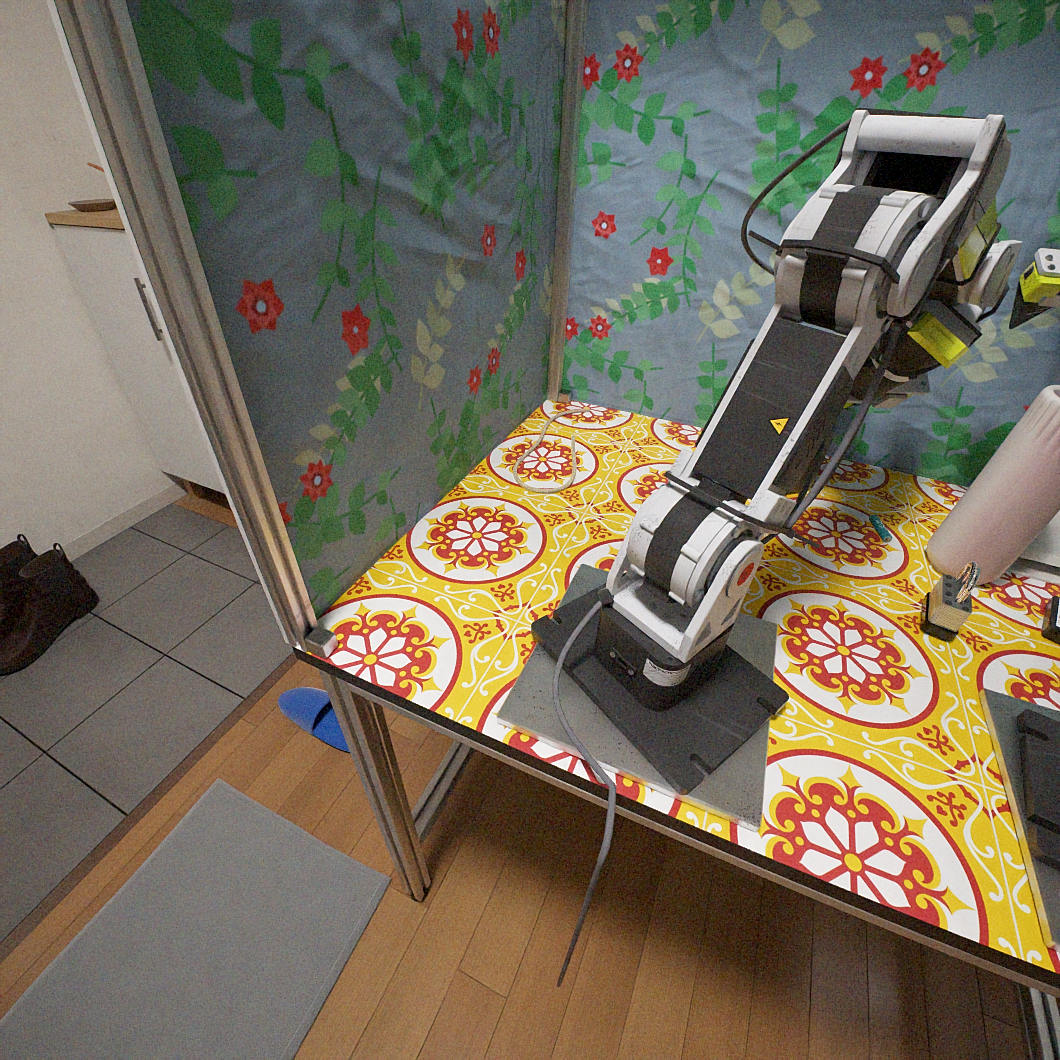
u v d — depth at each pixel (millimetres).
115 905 830
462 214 500
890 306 278
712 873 918
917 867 313
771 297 667
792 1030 740
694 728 370
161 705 1152
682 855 940
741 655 435
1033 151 489
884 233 254
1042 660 449
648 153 634
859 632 472
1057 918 280
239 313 313
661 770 348
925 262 263
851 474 706
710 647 363
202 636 1317
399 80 375
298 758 1068
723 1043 728
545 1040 729
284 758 1066
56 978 744
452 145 455
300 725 1109
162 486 1739
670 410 812
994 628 480
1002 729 381
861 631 473
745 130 581
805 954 818
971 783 357
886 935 838
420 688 412
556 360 825
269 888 869
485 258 563
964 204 264
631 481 673
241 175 288
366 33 335
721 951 822
